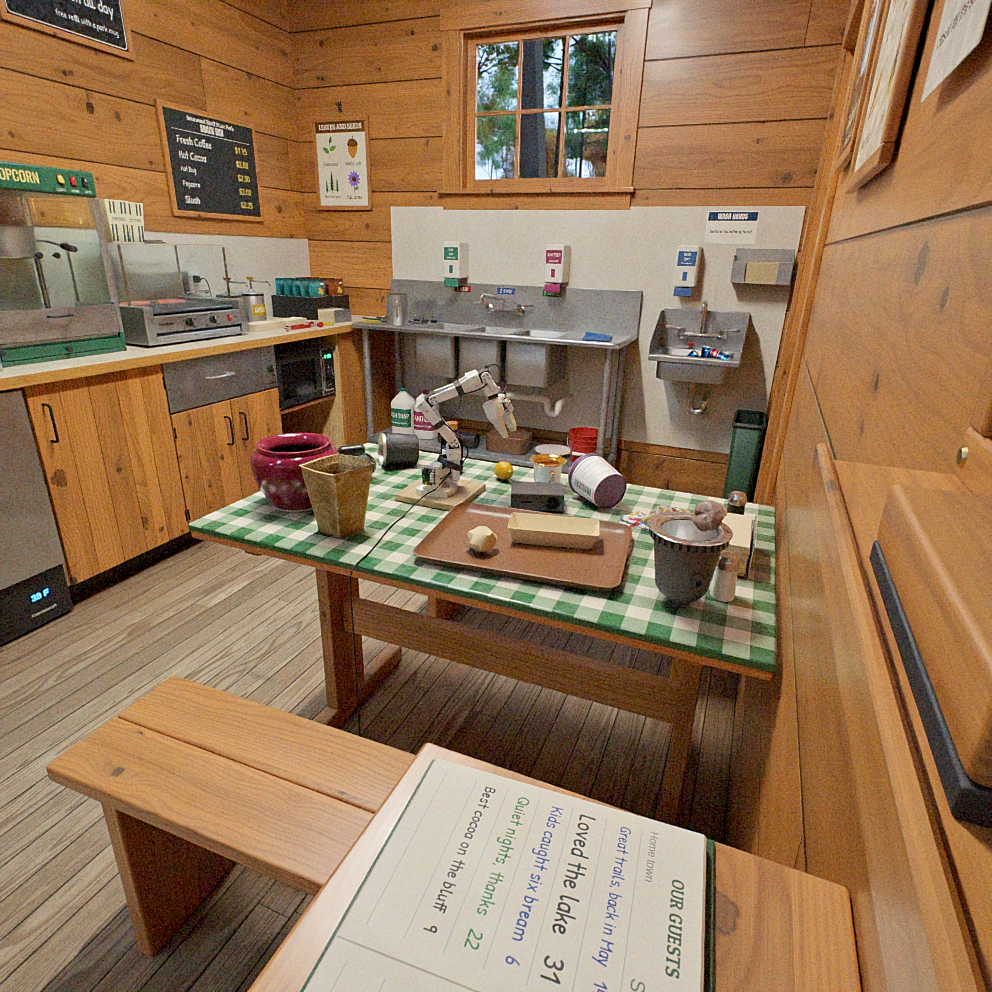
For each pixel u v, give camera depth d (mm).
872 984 359
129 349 2573
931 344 467
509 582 1169
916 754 136
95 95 2725
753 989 368
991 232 381
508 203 3486
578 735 1831
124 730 1191
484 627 2342
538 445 3787
